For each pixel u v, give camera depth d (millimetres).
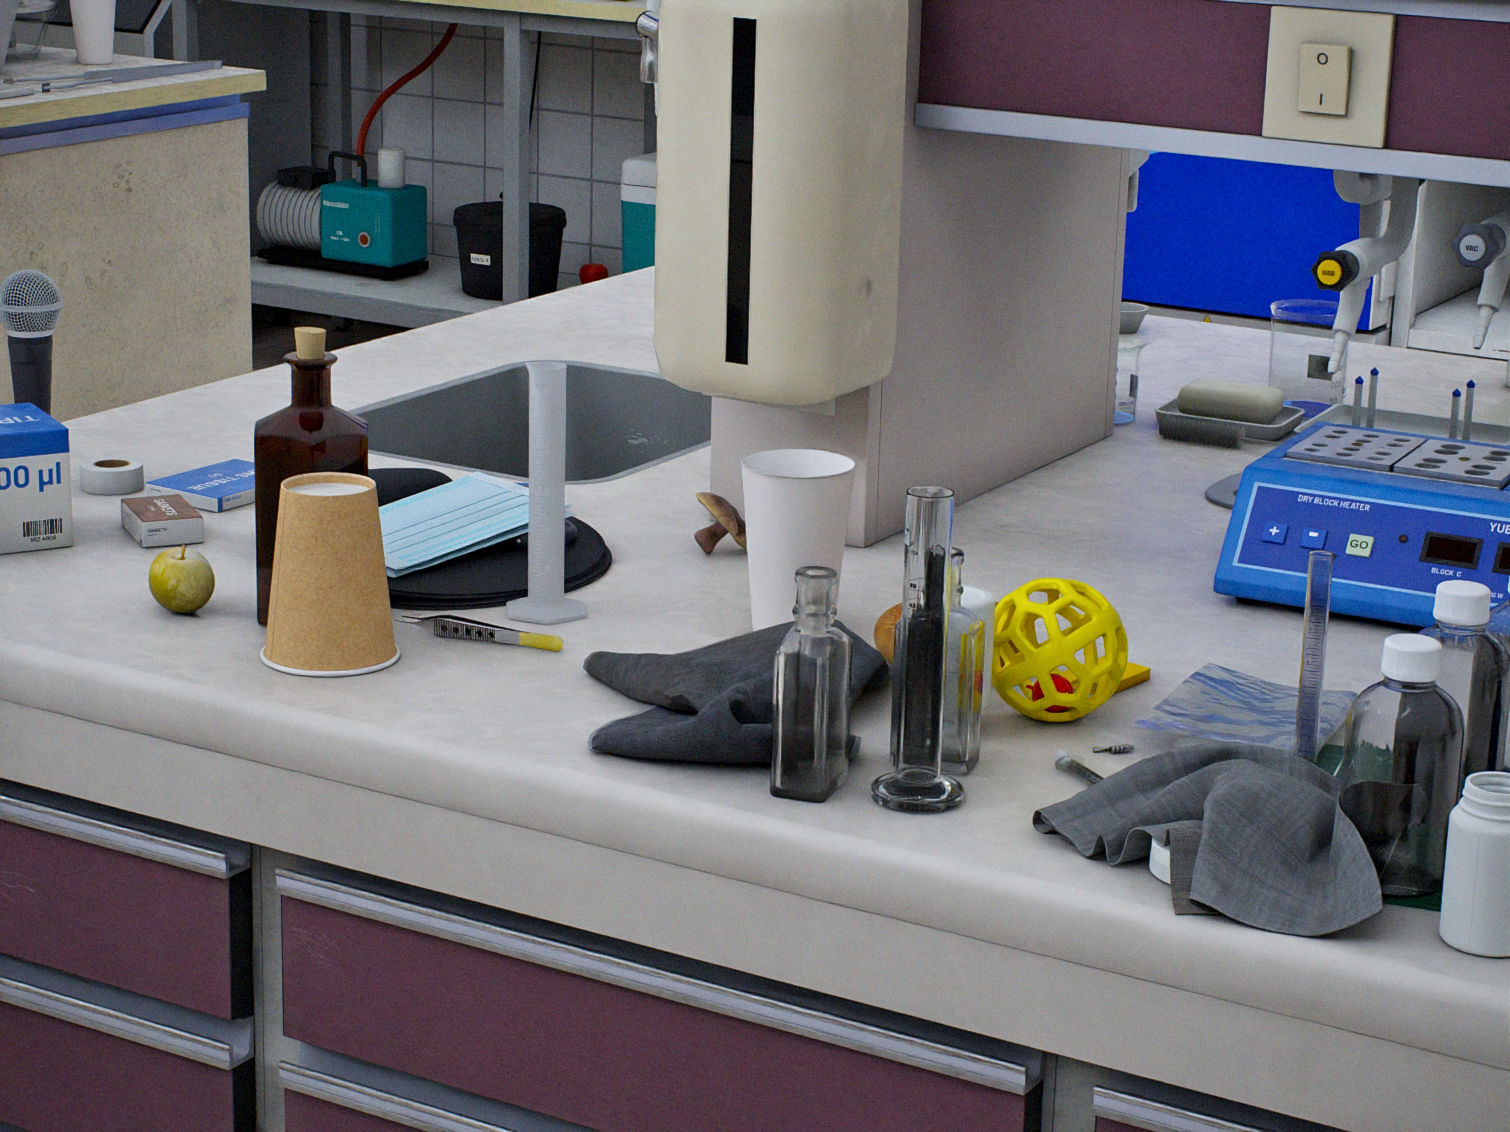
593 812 1770
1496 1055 1517
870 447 2249
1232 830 1640
